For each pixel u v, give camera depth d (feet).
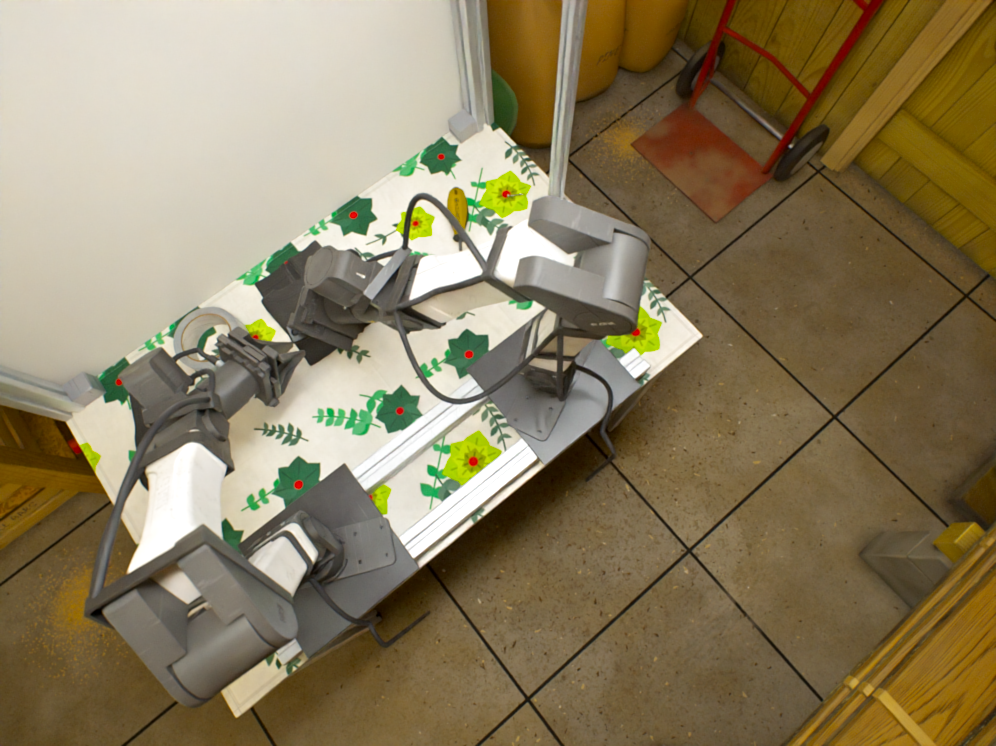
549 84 5.684
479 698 5.136
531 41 5.332
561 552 5.448
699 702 5.048
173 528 1.599
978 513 5.130
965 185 5.507
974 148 5.300
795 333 5.938
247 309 3.360
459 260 1.971
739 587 5.291
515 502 5.595
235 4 2.201
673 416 5.758
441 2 2.821
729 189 6.411
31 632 5.467
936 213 6.006
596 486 5.602
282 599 1.689
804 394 5.759
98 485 5.349
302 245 3.460
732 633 5.188
